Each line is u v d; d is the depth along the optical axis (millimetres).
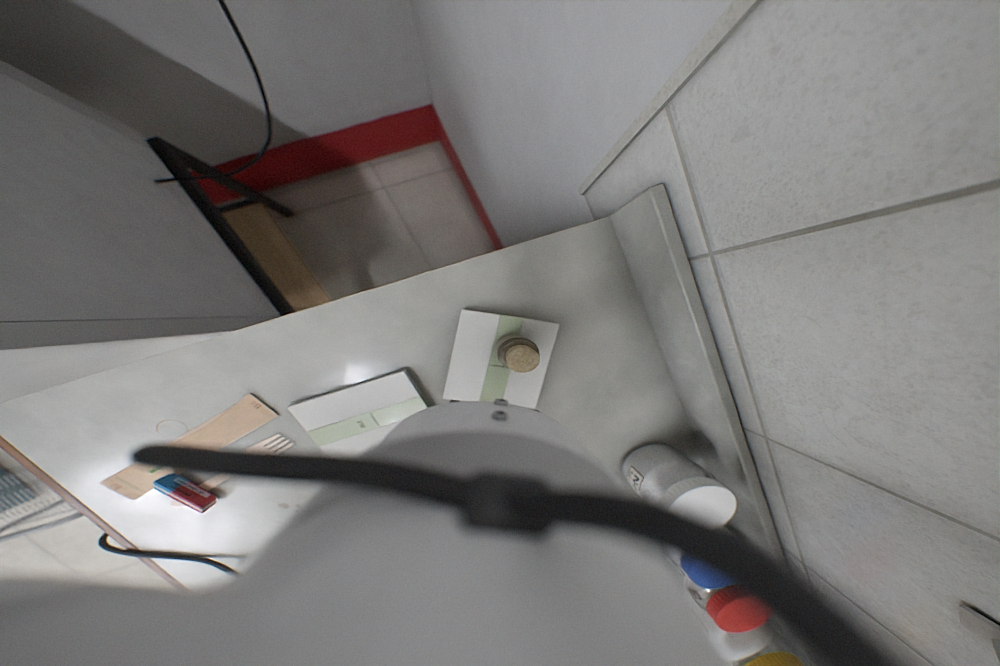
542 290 297
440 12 438
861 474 198
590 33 214
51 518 1120
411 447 61
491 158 573
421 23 541
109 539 1168
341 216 995
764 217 170
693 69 160
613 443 352
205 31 488
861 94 114
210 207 605
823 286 161
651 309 302
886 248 130
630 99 212
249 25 498
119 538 306
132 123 601
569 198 370
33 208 338
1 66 386
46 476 283
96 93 527
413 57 651
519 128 397
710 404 292
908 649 240
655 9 166
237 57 541
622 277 304
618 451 355
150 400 277
